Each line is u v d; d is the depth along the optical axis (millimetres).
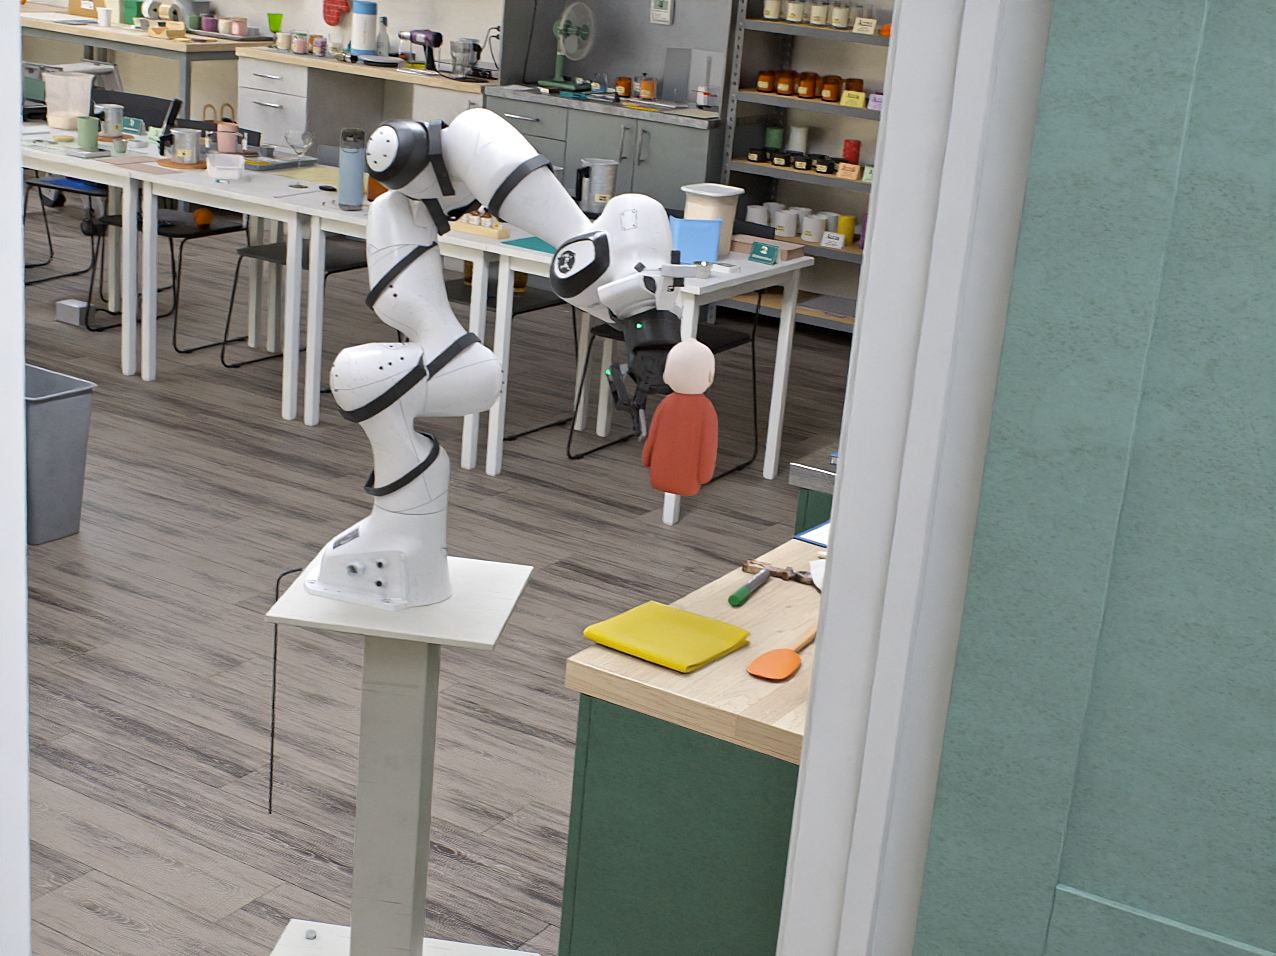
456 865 3594
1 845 707
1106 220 1499
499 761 4035
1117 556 1565
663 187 8252
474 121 2718
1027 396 1564
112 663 4344
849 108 7816
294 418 6384
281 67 9225
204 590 4825
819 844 1826
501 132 2695
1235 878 1576
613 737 2237
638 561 5321
